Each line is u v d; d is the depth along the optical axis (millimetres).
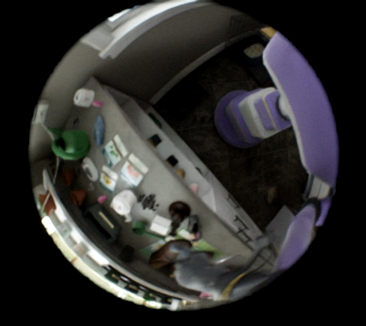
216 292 74
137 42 420
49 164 436
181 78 1152
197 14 374
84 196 484
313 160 192
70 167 500
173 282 537
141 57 555
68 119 448
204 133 1258
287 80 177
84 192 494
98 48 277
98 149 441
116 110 399
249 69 1030
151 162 414
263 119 559
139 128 825
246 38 926
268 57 189
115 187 460
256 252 104
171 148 819
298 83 144
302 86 136
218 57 1068
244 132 777
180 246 188
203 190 841
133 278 320
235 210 902
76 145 360
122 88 693
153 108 1282
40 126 270
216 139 1252
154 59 651
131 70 603
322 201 137
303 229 106
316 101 115
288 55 114
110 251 464
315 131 156
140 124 819
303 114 181
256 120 598
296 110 204
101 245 453
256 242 111
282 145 1143
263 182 1255
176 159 812
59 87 265
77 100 337
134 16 255
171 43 587
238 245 436
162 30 427
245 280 70
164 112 1274
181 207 409
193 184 829
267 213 1314
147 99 1091
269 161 1203
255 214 1340
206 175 1185
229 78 1107
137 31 334
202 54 952
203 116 1228
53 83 208
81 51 219
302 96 155
